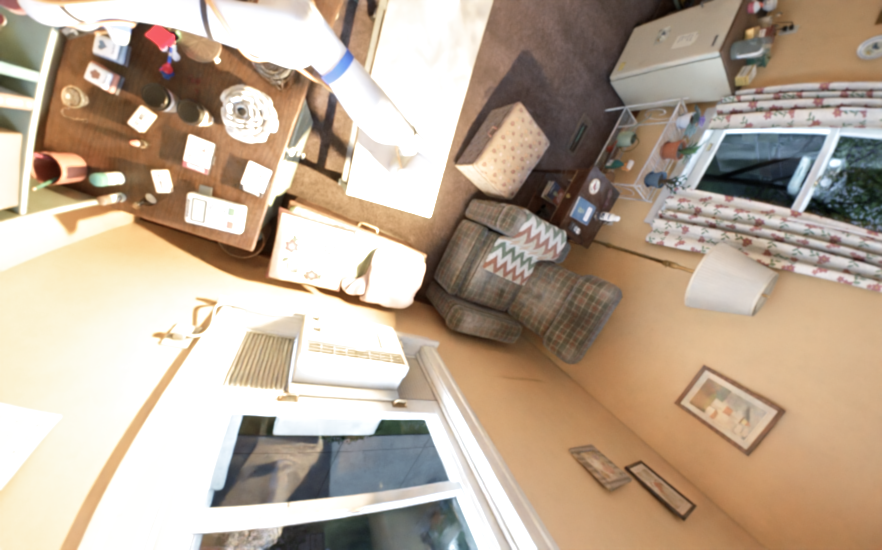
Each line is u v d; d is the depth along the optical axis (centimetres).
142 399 51.3
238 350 87.6
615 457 120.5
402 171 74.9
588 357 198.5
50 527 26.4
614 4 177.9
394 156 94.4
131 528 32.3
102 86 53.3
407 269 140.1
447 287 173.6
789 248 115.8
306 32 34.8
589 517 78.7
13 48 32.1
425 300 212.0
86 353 52.3
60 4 22.2
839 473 84.0
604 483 94.2
